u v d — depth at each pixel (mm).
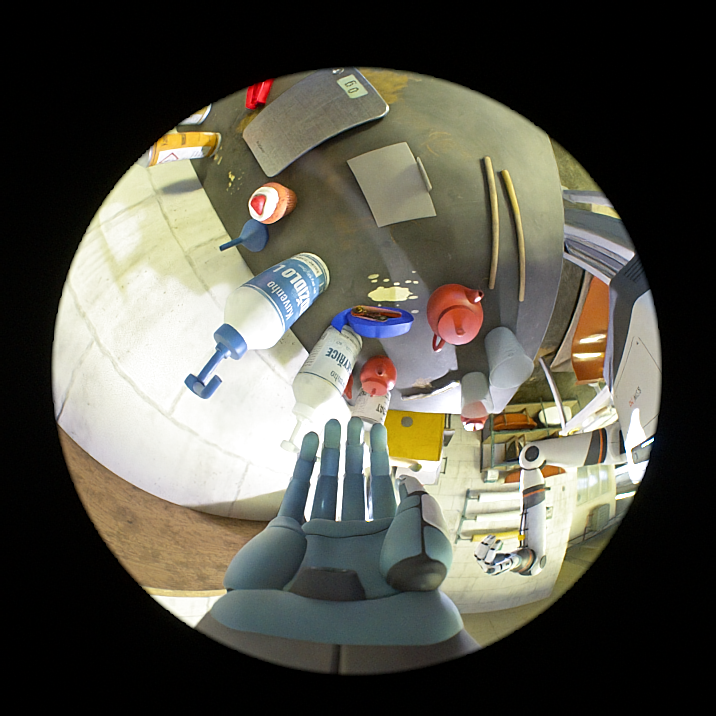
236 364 295
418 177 90
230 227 186
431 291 234
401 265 216
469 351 297
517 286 149
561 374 797
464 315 169
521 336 208
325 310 340
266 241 217
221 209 140
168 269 112
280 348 410
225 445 251
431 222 143
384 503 78
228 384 276
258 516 268
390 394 539
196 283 181
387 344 367
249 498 266
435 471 1278
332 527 52
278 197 115
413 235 170
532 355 219
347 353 323
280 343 409
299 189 131
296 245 225
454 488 1447
